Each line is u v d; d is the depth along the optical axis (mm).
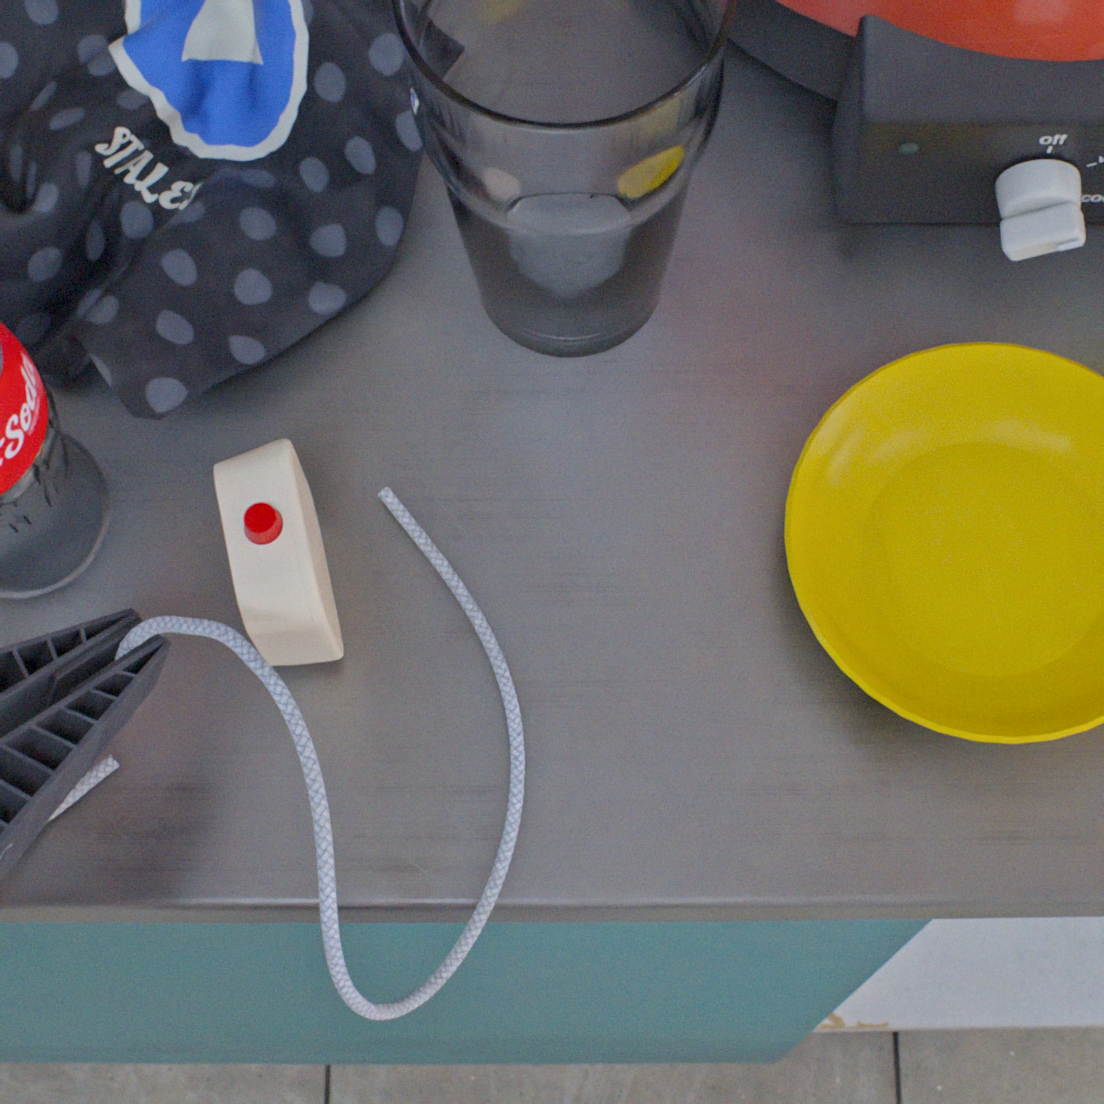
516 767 540
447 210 602
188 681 553
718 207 602
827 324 589
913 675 542
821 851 536
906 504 565
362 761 545
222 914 542
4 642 557
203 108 599
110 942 734
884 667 540
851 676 530
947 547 561
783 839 537
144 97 580
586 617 559
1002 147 538
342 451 576
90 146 569
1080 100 525
